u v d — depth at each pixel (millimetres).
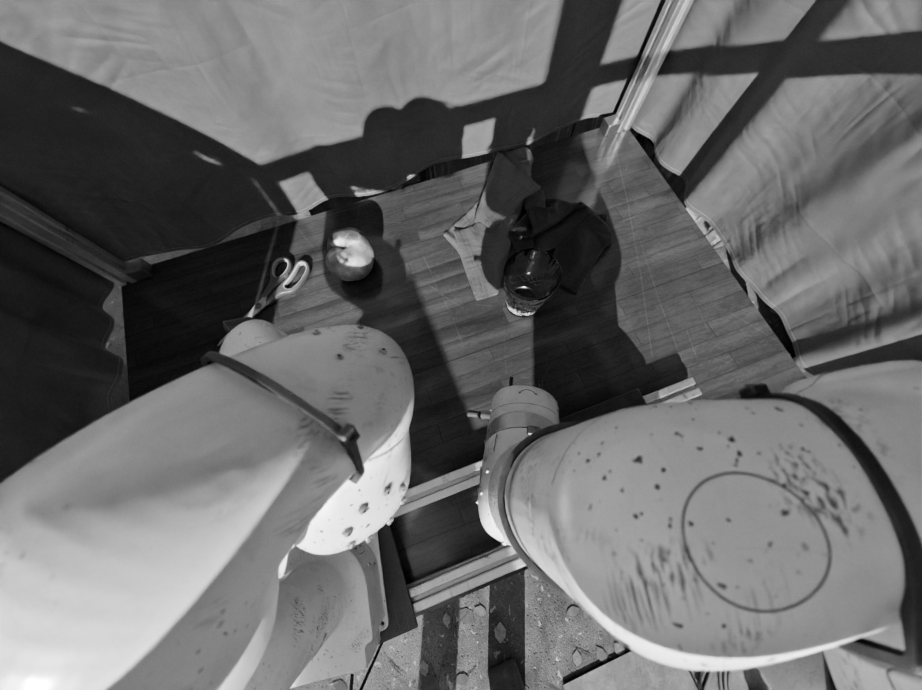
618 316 656
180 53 450
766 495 93
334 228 728
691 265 688
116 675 82
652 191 746
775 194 586
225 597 98
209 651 97
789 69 501
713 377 616
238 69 491
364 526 186
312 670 402
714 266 686
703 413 112
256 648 125
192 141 555
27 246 555
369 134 629
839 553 87
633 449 109
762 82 554
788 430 102
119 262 665
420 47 554
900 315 477
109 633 81
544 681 1108
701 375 618
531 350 637
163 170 567
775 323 1480
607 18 618
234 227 720
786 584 87
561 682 1107
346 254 617
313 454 123
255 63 497
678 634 93
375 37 508
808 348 604
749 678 1096
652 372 621
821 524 89
